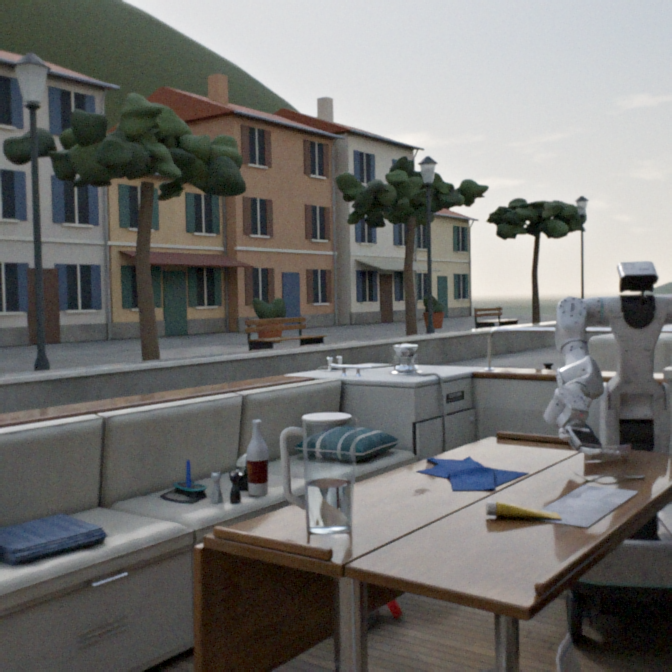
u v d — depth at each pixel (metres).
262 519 1.850
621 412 2.929
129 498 3.146
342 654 1.839
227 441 3.554
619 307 2.860
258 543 1.644
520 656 2.770
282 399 3.822
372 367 4.267
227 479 3.455
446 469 2.311
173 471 3.317
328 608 2.130
